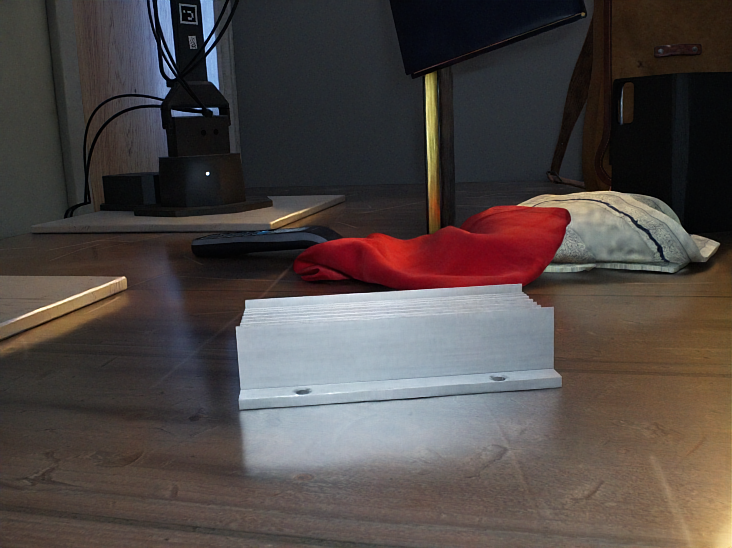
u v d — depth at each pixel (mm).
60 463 282
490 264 572
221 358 408
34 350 438
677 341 402
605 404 318
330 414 321
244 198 1113
